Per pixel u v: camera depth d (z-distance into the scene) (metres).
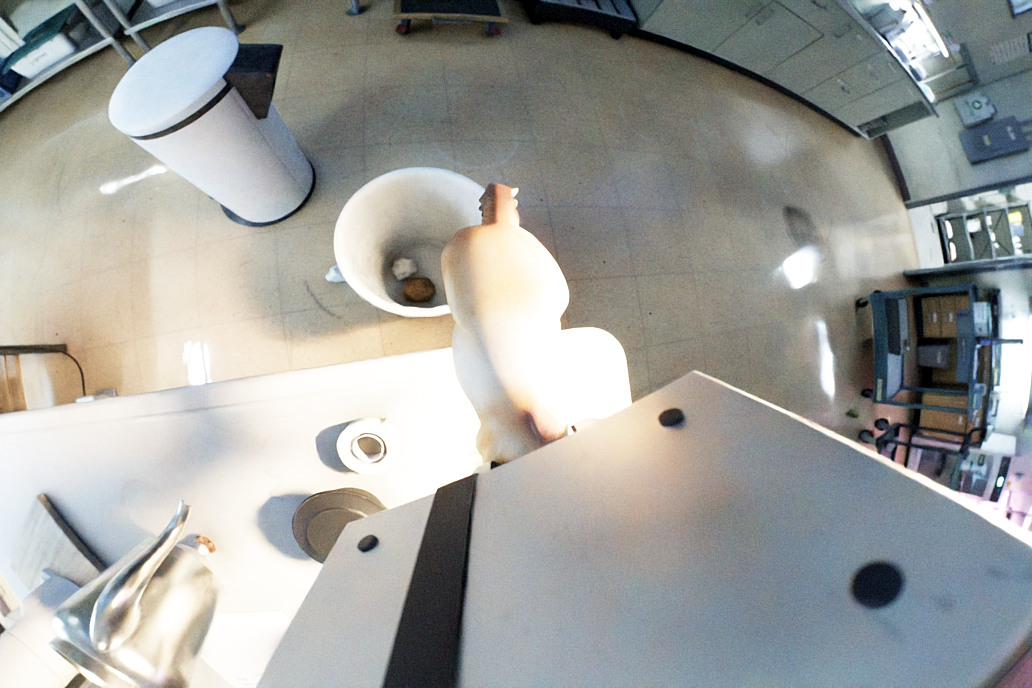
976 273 1.627
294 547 0.263
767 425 0.051
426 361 0.301
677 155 1.274
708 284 1.299
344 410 0.282
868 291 1.787
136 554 0.142
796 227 1.504
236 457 0.252
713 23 1.013
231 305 0.857
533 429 0.126
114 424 0.211
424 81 0.997
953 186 1.623
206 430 0.245
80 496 0.185
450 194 0.689
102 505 0.196
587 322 1.151
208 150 0.456
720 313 1.317
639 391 1.207
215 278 0.839
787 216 1.483
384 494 0.289
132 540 0.205
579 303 1.143
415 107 0.992
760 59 1.223
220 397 0.250
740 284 1.354
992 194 1.849
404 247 0.981
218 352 0.845
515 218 0.138
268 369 0.891
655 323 1.225
